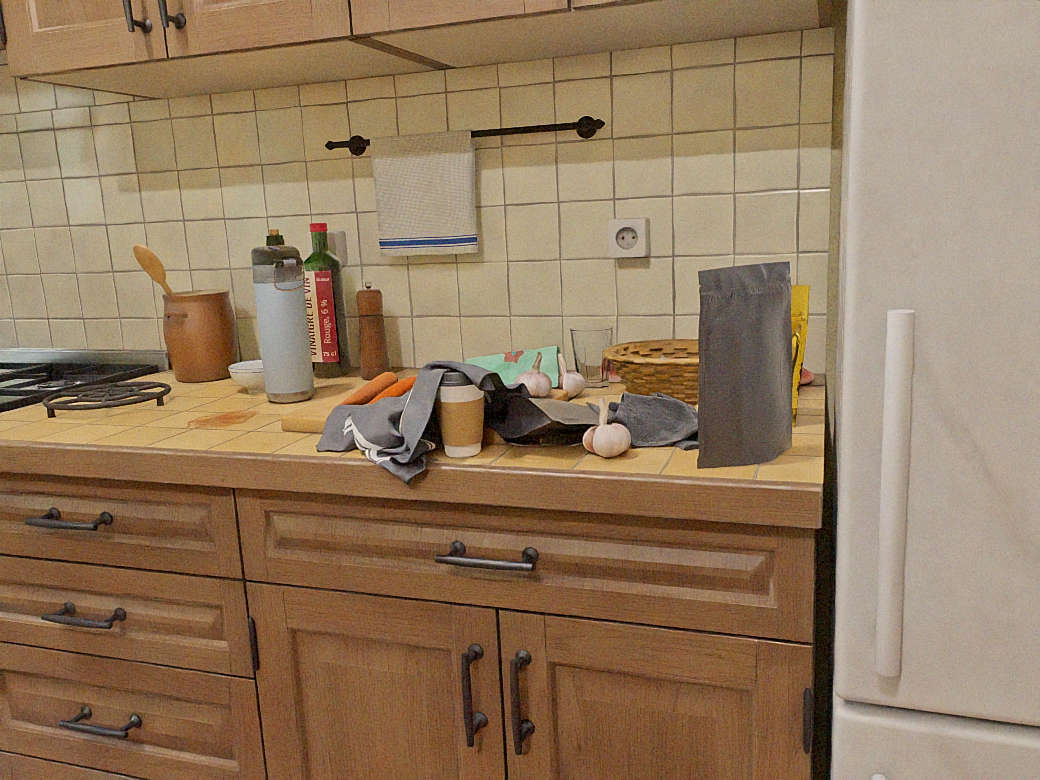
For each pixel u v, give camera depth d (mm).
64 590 1345
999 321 780
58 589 1349
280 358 1425
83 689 1374
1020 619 827
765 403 994
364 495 1084
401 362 1733
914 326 757
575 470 1001
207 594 1243
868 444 838
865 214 798
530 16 1195
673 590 1014
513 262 1614
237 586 1222
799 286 1134
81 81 1541
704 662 1016
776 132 1421
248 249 1795
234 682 1260
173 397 1550
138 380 1740
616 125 1502
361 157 1670
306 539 1168
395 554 1133
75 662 1359
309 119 1689
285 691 1233
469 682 1083
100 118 1847
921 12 751
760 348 982
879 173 787
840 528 869
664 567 1009
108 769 1384
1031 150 746
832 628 1111
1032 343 776
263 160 1741
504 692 1114
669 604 1015
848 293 820
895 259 797
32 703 1411
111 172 1866
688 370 1272
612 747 1080
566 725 1102
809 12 1253
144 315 1917
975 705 857
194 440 1232
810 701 977
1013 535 813
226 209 1792
